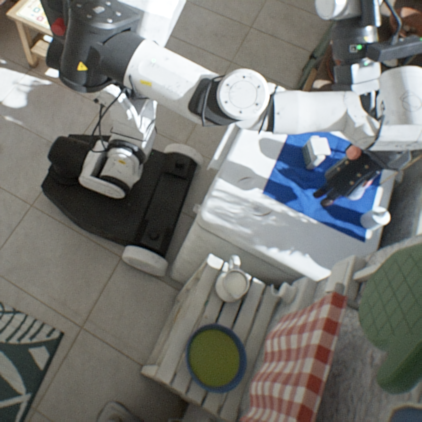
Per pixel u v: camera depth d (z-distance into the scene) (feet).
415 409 1.171
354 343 2.079
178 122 7.375
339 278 2.424
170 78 2.189
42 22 6.544
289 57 8.247
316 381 1.825
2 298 5.805
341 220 3.619
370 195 3.749
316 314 2.092
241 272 3.285
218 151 3.979
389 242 3.953
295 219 3.610
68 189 6.067
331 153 3.948
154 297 5.894
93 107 7.461
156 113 7.451
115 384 5.344
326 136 4.044
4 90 7.567
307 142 3.816
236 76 2.062
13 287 5.883
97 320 5.714
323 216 3.630
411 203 3.913
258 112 2.063
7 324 5.633
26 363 5.411
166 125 7.333
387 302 1.541
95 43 2.243
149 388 5.337
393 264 1.635
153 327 5.699
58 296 5.849
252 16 8.778
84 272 6.026
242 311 3.467
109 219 5.867
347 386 1.944
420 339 1.254
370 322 1.591
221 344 3.212
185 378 3.207
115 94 3.634
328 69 4.710
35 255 6.118
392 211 4.218
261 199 3.690
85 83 2.434
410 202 3.942
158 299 5.883
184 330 3.376
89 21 2.160
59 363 5.436
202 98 2.134
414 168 4.201
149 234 5.577
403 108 2.037
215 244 3.911
